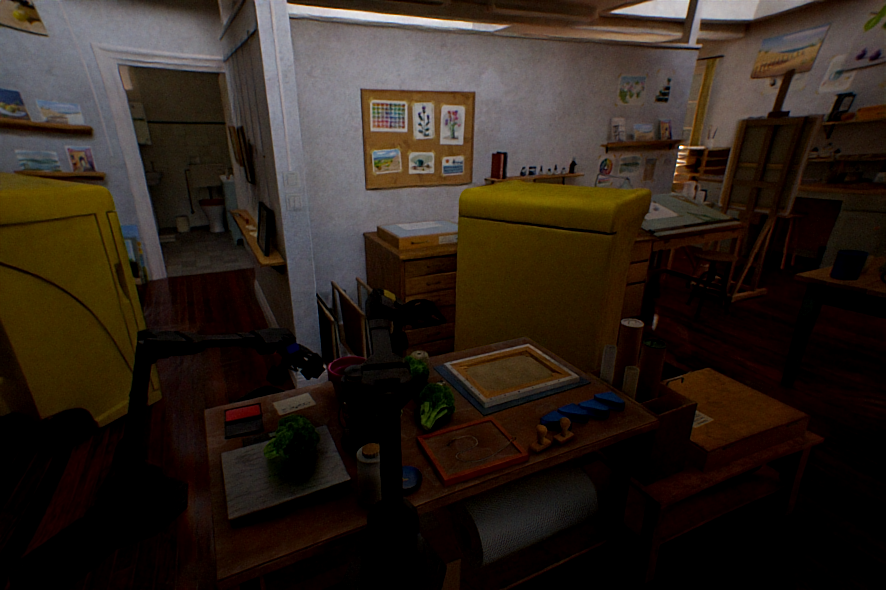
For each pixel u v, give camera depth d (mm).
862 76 5571
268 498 1186
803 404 3046
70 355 2576
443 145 3710
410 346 3287
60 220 2429
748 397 2174
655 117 4575
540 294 2449
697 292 4932
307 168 3335
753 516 2203
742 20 6044
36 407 2500
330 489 1235
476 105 3740
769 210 4574
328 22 3119
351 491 1257
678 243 4064
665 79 4480
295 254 2831
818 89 5844
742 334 3992
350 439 1397
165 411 2936
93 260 2580
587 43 4002
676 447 1798
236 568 1049
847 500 2340
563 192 2463
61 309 2506
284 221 2745
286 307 3146
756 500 2291
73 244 2490
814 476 2462
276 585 1317
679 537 2080
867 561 2070
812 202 5945
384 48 3315
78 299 2549
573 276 2325
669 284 5165
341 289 3394
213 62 4889
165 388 3181
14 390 2522
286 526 1152
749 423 1993
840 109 5569
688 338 3917
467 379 1740
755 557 2014
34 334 2431
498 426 1484
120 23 4541
